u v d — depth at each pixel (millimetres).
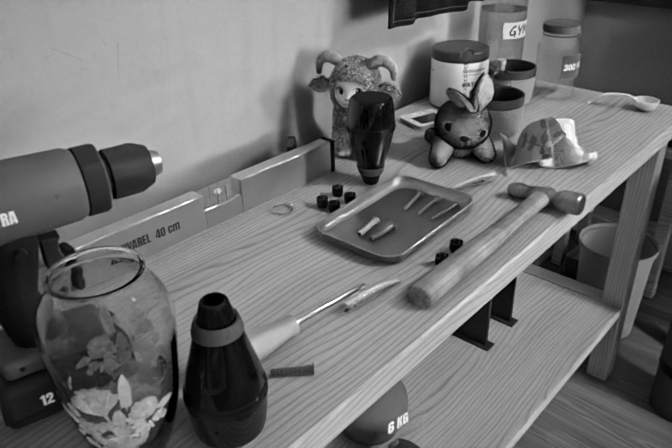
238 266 763
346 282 729
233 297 709
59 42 727
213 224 844
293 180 928
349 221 845
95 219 832
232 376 494
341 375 598
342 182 953
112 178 527
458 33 1338
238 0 894
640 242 1296
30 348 542
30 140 737
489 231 773
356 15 1086
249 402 507
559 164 970
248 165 1006
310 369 596
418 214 857
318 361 616
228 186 951
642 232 1283
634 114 1168
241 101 955
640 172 1224
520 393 1155
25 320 528
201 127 914
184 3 832
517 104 1044
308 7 997
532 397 1146
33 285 525
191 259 779
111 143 816
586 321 1327
